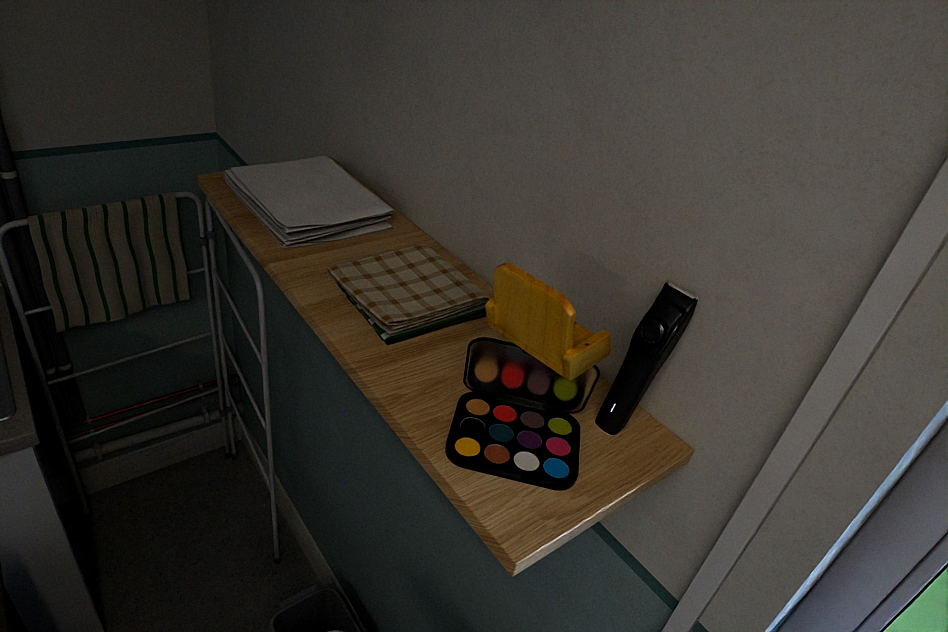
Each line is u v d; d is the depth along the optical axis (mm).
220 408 2231
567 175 718
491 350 617
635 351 637
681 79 573
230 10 1459
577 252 736
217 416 2279
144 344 1998
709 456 651
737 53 525
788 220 525
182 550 2032
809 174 502
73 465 1939
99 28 1478
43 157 1549
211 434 2352
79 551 1751
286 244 879
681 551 716
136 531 2064
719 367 615
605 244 697
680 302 614
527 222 794
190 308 2031
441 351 747
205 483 2263
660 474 632
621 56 619
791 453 557
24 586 1468
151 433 2147
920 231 435
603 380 742
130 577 1931
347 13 1028
